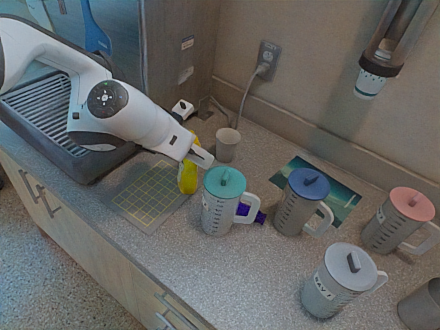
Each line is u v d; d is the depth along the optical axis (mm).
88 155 769
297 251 775
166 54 806
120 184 862
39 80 978
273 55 943
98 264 1197
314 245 792
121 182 871
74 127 549
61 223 1205
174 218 806
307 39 860
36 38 444
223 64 1084
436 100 750
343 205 895
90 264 1298
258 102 1061
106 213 795
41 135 799
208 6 845
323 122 968
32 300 1482
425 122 791
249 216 739
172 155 603
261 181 929
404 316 671
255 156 1003
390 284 738
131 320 1466
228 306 664
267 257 755
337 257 578
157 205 825
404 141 849
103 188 850
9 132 963
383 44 726
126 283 1080
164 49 790
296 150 1044
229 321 643
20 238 1696
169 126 605
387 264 775
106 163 835
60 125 917
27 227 1746
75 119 529
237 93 1096
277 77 981
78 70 555
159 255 730
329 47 835
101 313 1474
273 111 1043
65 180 855
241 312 658
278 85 995
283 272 732
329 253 583
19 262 1603
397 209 681
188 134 602
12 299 1476
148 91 825
